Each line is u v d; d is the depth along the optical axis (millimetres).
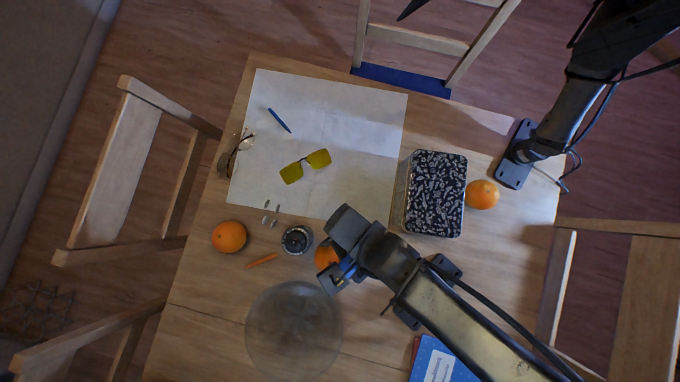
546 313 708
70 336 528
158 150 1411
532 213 635
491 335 247
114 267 1340
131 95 524
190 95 1448
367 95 667
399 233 628
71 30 1325
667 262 509
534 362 227
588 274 1348
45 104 1301
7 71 1136
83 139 1416
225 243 551
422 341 589
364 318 605
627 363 520
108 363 1288
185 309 606
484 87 1461
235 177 641
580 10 1518
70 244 485
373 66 968
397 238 334
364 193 638
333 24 1500
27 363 457
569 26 1506
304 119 659
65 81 1359
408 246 325
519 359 231
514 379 226
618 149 1424
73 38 1343
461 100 1452
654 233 538
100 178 503
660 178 1407
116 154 523
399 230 628
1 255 1281
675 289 487
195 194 1385
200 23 1497
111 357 1291
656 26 265
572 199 1392
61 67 1326
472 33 1498
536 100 1454
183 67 1466
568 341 1310
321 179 641
